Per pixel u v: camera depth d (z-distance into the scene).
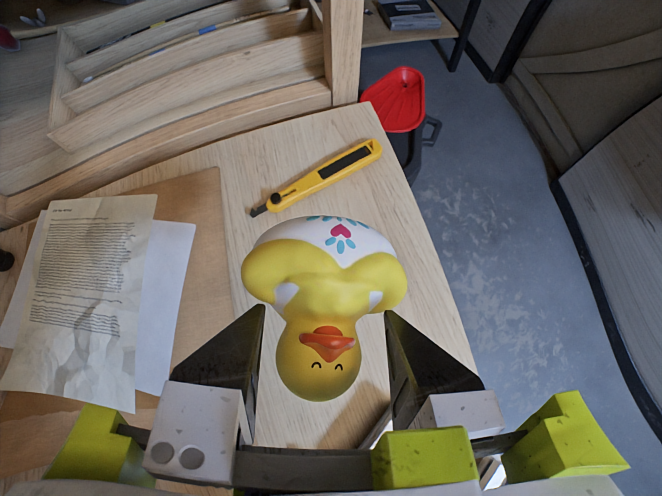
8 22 0.539
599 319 1.144
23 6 0.553
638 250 0.910
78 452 0.072
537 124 1.375
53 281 0.378
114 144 0.431
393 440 0.070
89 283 0.376
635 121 0.807
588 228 1.137
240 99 0.448
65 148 0.413
